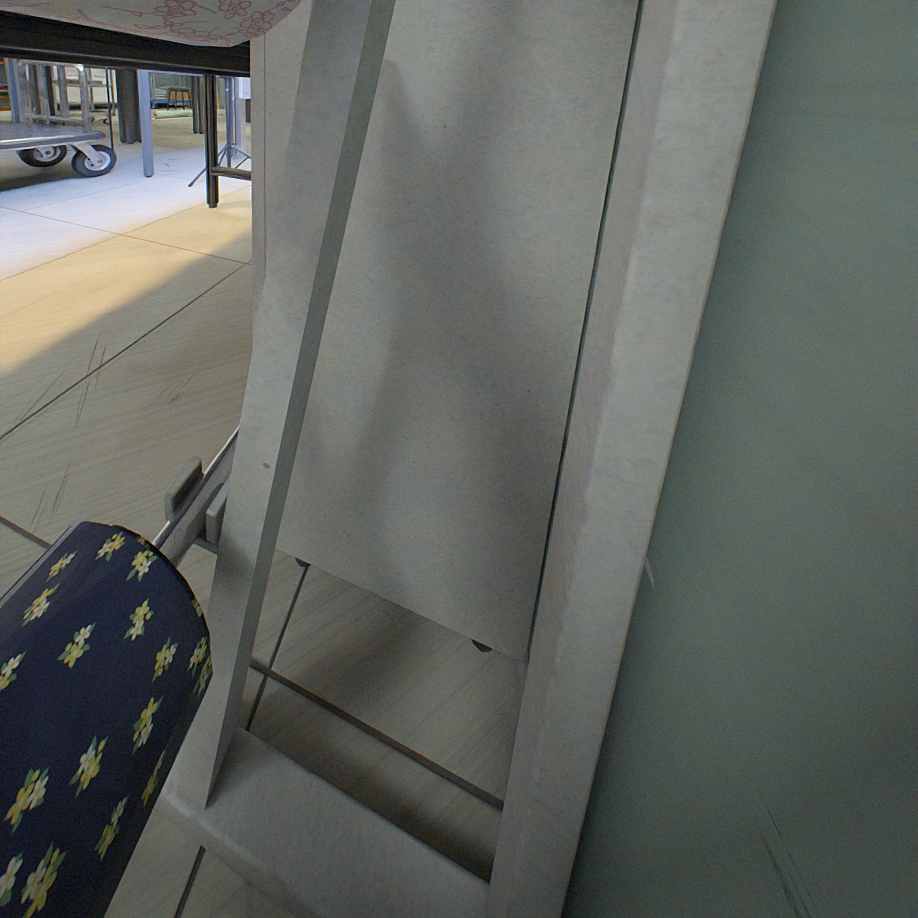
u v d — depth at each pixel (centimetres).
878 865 6.7
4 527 40.5
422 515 31.0
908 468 6.9
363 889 22.4
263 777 25.8
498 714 30.6
